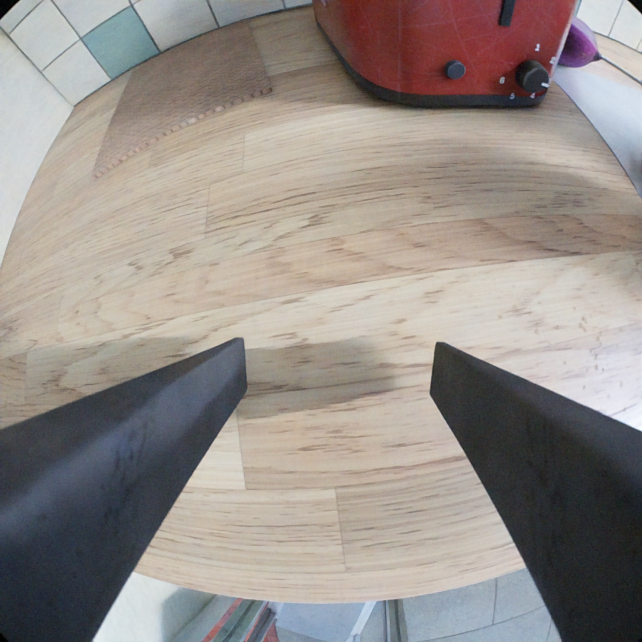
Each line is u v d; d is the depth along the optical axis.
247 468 0.124
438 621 0.718
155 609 0.319
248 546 0.114
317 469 0.120
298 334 0.136
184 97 0.208
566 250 0.125
